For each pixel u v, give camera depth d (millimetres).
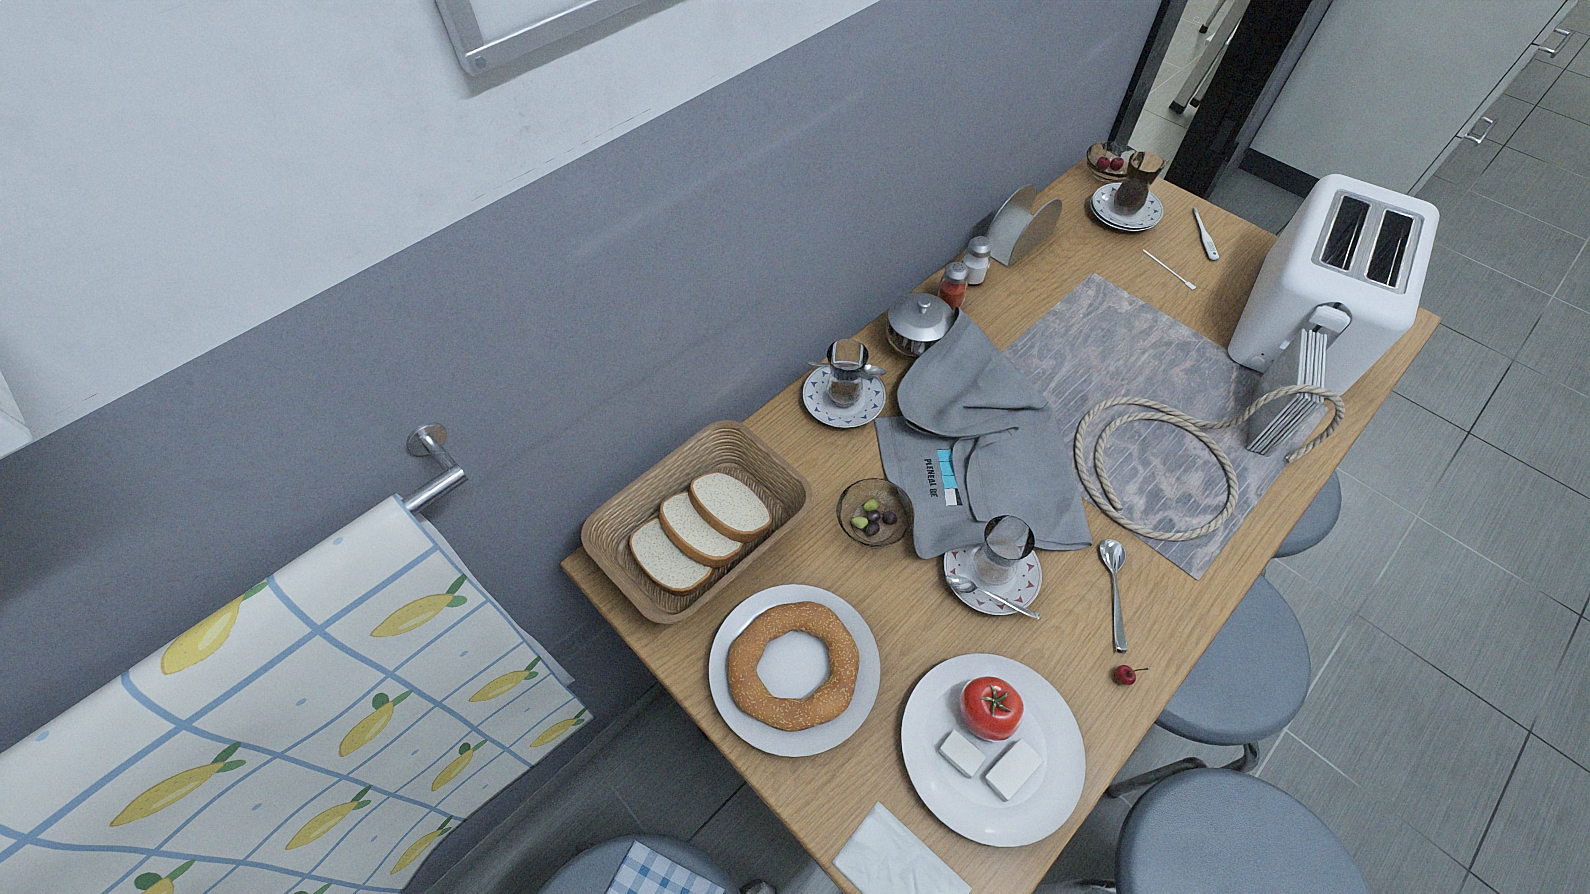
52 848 527
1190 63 2878
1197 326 1112
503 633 790
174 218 427
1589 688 1531
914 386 1030
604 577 888
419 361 609
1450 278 2207
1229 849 972
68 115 369
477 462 730
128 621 562
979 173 1140
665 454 977
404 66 466
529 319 666
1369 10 2015
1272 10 1914
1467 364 2020
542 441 782
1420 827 1389
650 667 829
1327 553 1706
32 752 501
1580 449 1863
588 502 915
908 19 793
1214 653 1119
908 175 990
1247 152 2459
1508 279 2203
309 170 463
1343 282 934
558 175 596
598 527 868
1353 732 1485
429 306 584
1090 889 1018
